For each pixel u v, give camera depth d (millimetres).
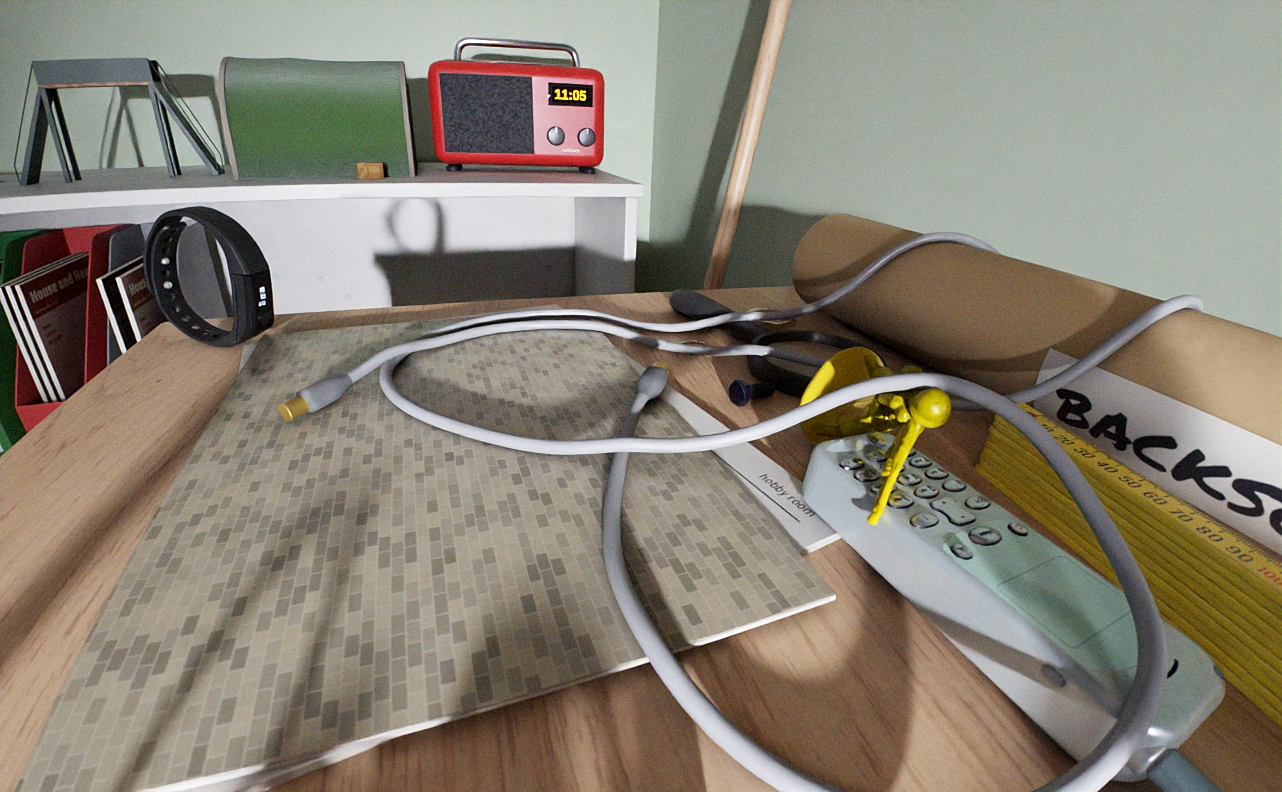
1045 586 148
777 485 224
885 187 525
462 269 1070
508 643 146
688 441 221
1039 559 159
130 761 107
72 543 172
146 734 113
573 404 273
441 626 149
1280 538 180
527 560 175
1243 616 142
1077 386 243
